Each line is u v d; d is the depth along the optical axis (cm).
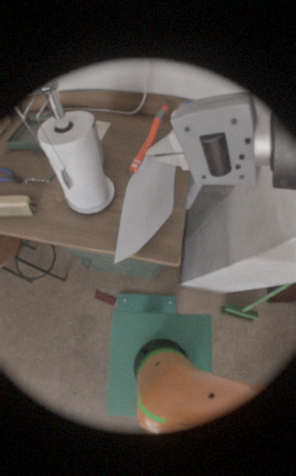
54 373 106.2
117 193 54.8
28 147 59.8
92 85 61.5
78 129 30.8
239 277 70.4
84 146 32.2
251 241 46.6
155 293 126.8
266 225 40.7
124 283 128.6
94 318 119.9
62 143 29.5
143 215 37.5
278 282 67.3
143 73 54.7
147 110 67.2
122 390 40.3
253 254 44.6
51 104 25.2
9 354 107.9
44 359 109.0
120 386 40.7
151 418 19.5
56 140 29.8
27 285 125.7
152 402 20.9
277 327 119.3
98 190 45.9
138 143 62.6
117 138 63.3
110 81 59.3
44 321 117.7
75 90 61.9
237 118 13.3
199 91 57.8
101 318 120.0
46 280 127.6
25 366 106.1
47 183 55.7
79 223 51.0
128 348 44.0
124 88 61.9
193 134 17.3
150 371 28.5
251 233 47.2
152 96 61.0
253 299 126.6
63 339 114.3
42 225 50.5
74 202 48.8
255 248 44.1
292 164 11.6
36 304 121.4
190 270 104.9
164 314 47.1
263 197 43.4
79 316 120.0
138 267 84.1
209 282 94.4
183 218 52.4
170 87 58.7
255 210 46.7
